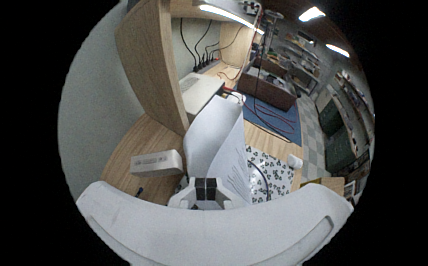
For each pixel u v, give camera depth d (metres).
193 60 0.515
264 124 0.357
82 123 0.095
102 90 0.150
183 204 0.052
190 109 0.269
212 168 0.102
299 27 1.093
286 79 0.488
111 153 0.251
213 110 0.279
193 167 0.216
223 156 0.118
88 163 0.123
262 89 0.382
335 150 0.852
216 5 0.085
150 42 0.084
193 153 0.228
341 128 1.030
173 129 0.300
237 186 0.133
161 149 0.283
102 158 0.202
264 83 0.356
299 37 1.418
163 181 0.231
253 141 0.317
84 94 0.079
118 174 0.209
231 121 0.263
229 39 0.518
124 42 0.088
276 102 0.389
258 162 0.274
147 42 0.085
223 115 0.273
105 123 0.202
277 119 0.377
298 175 0.247
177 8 0.092
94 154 0.160
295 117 0.396
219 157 0.112
